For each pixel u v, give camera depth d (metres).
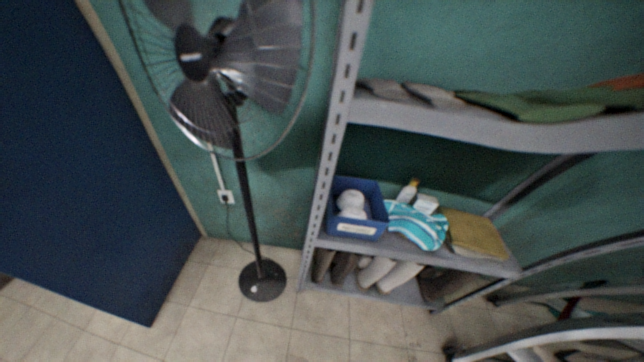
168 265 1.021
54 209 0.446
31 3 0.350
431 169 0.595
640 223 0.560
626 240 0.343
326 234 0.630
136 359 0.845
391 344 0.856
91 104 0.473
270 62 0.232
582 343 0.782
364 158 0.633
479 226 0.589
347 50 0.217
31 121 0.362
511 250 0.783
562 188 0.507
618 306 0.897
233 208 1.019
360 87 0.363
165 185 0.892
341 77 0.248
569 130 0.226
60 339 0.895
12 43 0.331
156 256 0.916
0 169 0.333
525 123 0.229
